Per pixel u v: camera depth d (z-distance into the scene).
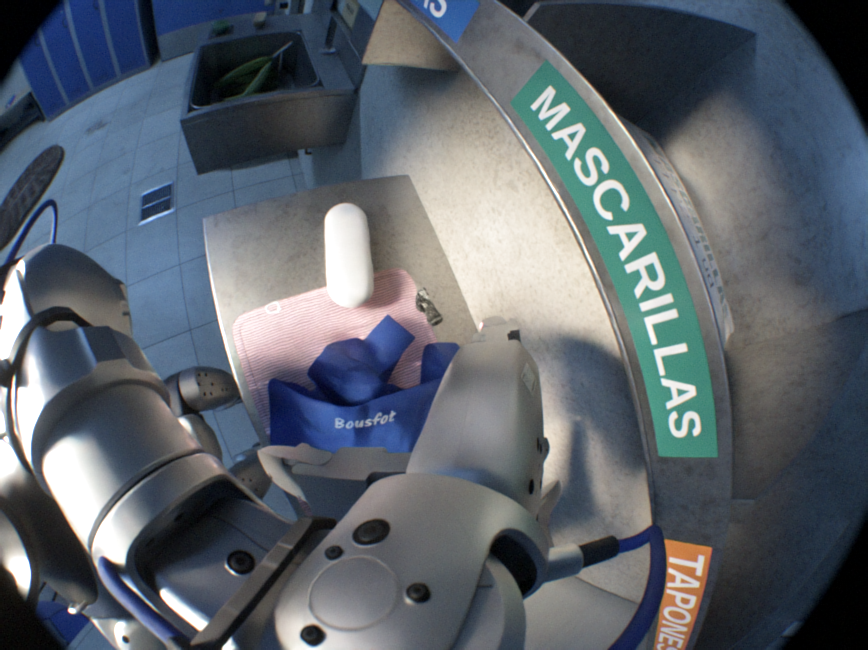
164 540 0.058
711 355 0.060
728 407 0.055
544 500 0.242
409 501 0.058
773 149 0.068
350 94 0.552
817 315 0.069
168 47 1.010
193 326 1.041
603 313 0.263
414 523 0.051
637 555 0.255
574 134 0.078
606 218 0.081
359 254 0.384
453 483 0.063
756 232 0.106
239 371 0.335
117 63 0.750
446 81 0.323
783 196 0.076
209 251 0.348
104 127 0.887
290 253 0.393
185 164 1.133
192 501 0.070
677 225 0.060
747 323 0.129
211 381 0.515
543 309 0.337
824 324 0.063
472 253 0.423
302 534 0.053
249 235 0.375
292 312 0.374
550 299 0.323
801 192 0.060
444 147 0.388
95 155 0.861
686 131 0.125
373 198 0.460
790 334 0.093
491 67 0.091
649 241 0.070
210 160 0.532
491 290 0.413
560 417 0.359
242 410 1.054
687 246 0.059
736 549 0.102
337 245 0.378
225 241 0.360
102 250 0.876
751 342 0.127
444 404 0.097
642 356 0.083
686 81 0.100
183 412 0.421
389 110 0.474
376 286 0.425
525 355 0.116
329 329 0.388
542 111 0.083
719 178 0.119
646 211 0.067
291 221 0.403
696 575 0.057
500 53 0.084
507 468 0.073
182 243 1.078
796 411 0.052
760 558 0.070
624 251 0.079
